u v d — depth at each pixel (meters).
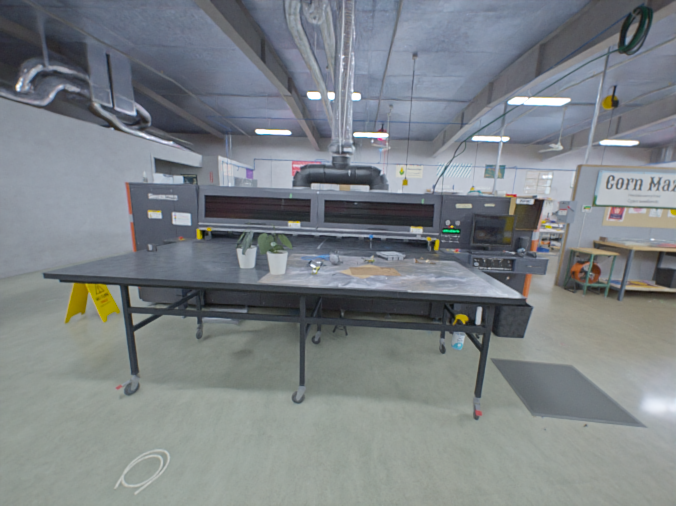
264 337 2.739
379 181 3.265
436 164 11.913
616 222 4.682
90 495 1.260
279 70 6.078
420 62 5.691
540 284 5.031
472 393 2.046
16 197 4.319
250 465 1.431
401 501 1.288
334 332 2.895
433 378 2.203
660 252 4.698
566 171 11.724
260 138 12.041
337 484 1.353
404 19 4.235
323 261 2.207
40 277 4.297
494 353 2.613
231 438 1.585
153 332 2.749
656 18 2.950
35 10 4.365
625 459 1.552
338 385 2.075
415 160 11.921
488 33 4.531
